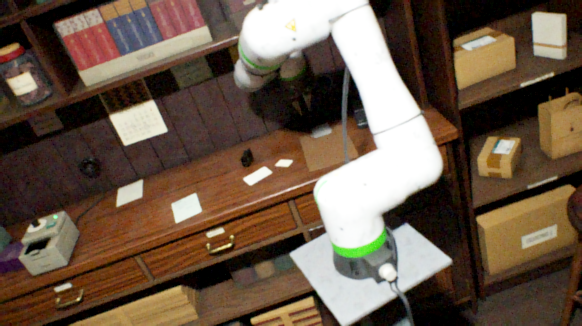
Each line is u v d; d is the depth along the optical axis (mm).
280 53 1090
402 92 1119
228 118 1909
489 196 1845
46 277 1606
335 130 1808
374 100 1123
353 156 1629
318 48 1834
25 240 1613
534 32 1698
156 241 1607
